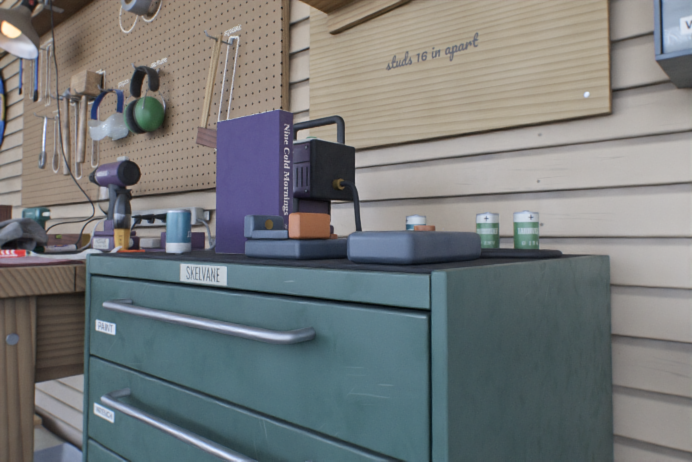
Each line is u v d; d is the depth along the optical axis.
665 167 0.701
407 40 0.962
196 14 1.409
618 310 0.734
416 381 0.394
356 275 0.435
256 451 0.513
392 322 0.410
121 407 0.617
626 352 0.728
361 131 1.028
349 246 0.475
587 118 0.770
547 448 0.520
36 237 1.403
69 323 0.877
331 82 1.085
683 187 0.691
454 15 0.898
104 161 1.749
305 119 1.166
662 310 0.700
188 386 0.595
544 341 0.522
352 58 1.049
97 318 0.753
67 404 1.971
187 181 1.413
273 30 1.197
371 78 1.015
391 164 1.004
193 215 1.375
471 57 0.874
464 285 0.400
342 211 1.085
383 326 0.416
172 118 1.474
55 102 2.050
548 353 0.529
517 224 0.698
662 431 0.694
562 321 0.563
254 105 1.234
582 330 0.613
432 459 0.383
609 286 0.706
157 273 0.645
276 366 0.498
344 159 0.835
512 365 0.462
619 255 0.736
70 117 1.948
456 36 0.894
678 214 0.690
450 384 0.380
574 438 0.582
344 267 0.460
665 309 0.698
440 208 0.931
